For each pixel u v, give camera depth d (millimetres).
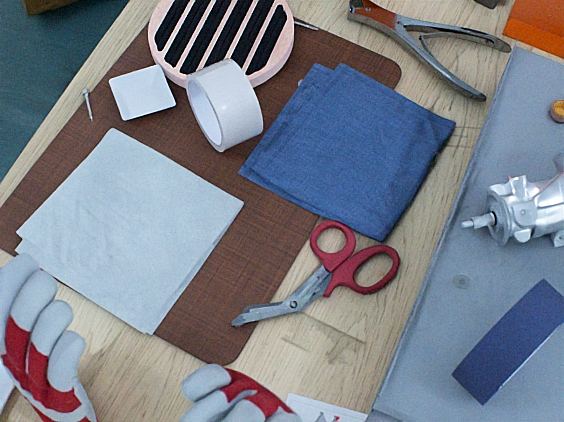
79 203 937
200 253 915
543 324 676
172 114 1004
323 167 973
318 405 848
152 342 872
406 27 1070
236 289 902
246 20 1046
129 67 1034
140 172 958
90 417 746
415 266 927
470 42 1083
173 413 837
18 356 646
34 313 632
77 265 901
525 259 836
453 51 1074
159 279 898
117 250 912
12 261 653
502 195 822
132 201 941
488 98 1041
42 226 919
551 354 789
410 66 1059
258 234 934
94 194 943
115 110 1003
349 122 1005
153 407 839
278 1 1060
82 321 879
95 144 979
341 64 1049
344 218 934
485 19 1104
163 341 873
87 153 973
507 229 802
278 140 988
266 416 630
